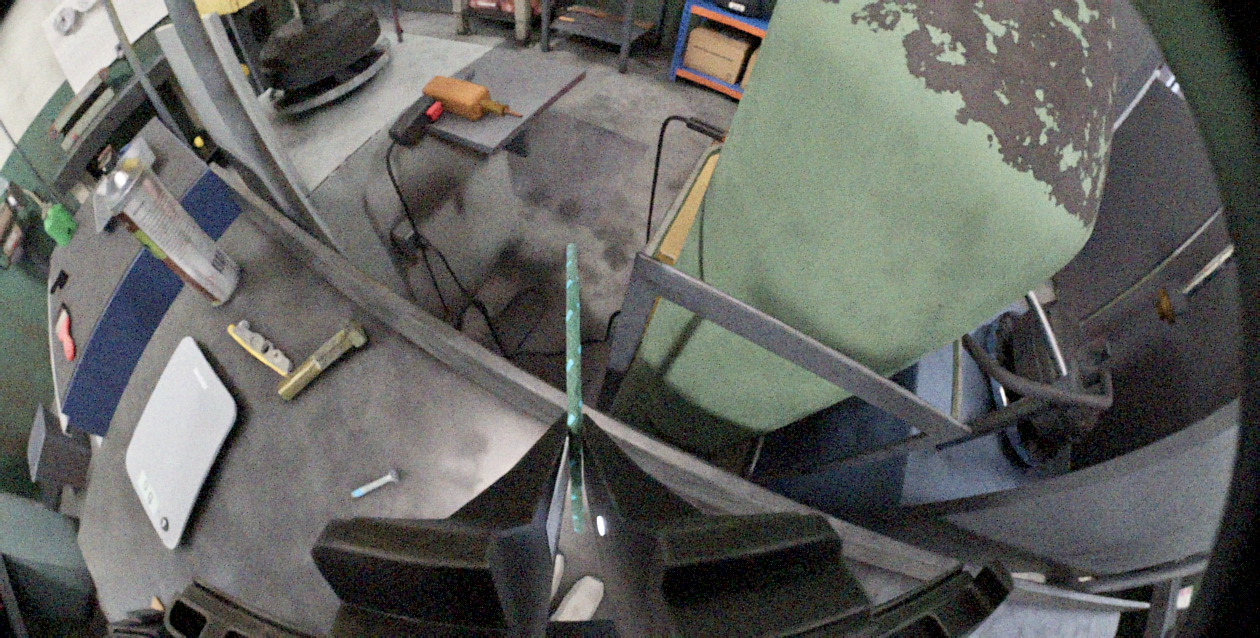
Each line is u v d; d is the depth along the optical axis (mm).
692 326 322
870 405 632
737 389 315
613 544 73
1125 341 374
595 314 1345
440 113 609
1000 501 234
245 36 532
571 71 728
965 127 89
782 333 206
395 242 807
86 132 502
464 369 307
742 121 202
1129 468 96
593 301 1367
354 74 602
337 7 531
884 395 201
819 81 130
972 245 112
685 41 2252
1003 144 82
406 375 334
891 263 145
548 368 1240
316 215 565
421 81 685
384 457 297
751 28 1626
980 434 382
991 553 347
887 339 181
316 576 232
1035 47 60
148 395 258
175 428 241
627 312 270
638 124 1864
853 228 150
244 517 238
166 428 237
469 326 1275
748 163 198
